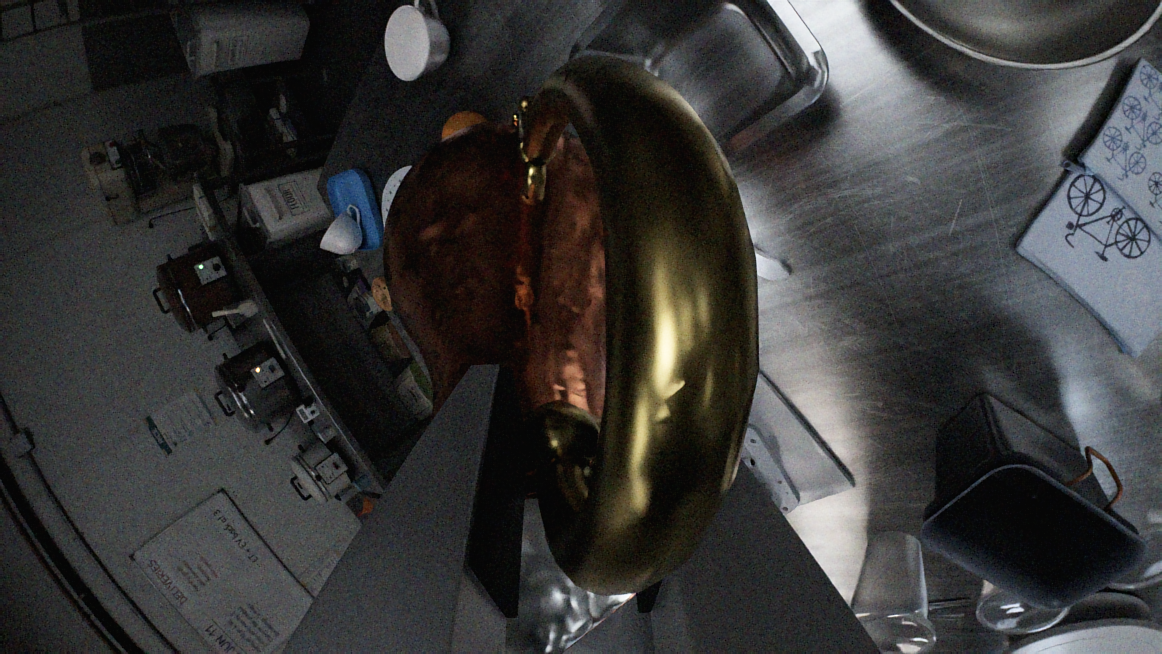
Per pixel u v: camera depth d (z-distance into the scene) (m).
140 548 1.382
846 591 0.564
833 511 0.509
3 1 0.593
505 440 0.055
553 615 0.123
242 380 1.614
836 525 0.517
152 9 0.979
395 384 2.425
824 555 0.555
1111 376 0.241
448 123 0.475
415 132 0.596
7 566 0.858
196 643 1.430
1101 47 0.127
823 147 0.326
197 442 1.739
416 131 0.593
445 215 0.147
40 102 1.177
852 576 0.542
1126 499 0.257
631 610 0.324
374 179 0.715
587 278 0.147
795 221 0.374
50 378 1.231
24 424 1.092
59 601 1.006
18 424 1.068
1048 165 0.220
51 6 0.839
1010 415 0.304
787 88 0.314
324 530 2.112
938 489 0.315
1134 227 0.187
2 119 1.016
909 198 0.303
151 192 1.519
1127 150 0.165
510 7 0.410
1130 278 0.200
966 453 0.304
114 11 1.162
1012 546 0.285
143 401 1.575
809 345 0.426
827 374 0.429
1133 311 0.205
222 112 1.655
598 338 0.139
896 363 0.377
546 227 0.145
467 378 0.061
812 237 0.372
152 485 1.518
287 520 1.980
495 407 0.057
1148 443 0.228
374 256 0.846
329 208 0.869
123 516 1.371
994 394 0.325
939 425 0.374
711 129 0.374
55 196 1.309
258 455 1.961
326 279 2.481
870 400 0.412
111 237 1.549
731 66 0.332
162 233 1.769
